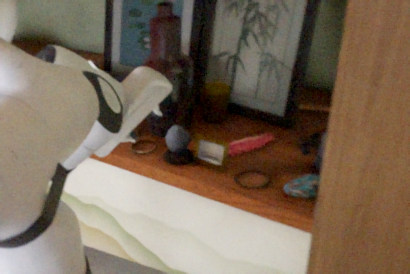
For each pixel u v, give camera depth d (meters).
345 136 0.333
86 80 0.560
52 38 1.873
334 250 0.380
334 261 0.385
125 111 0.880
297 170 0.978
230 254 1.055
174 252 1.177
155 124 1.142
